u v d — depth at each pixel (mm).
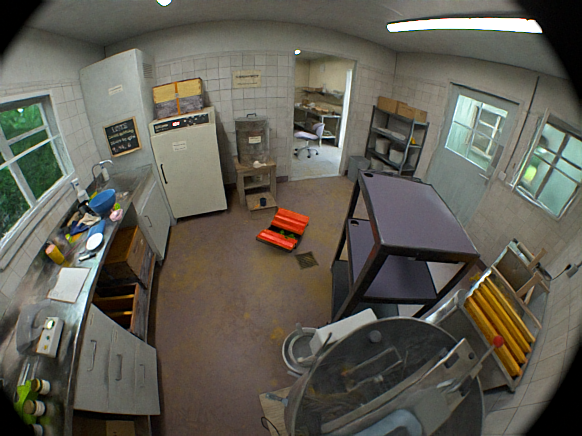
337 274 1567
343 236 1517
